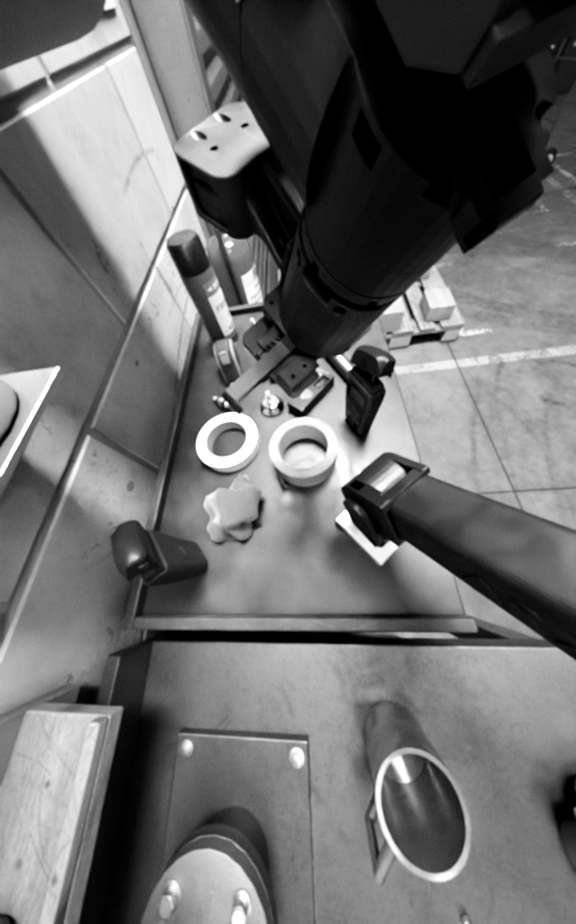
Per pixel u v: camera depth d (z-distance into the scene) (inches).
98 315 14.76
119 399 15.83
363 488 8.74
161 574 9.93
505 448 52.15
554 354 60.43
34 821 7.82
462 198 2.26
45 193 12.20
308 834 10.52
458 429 55.61
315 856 10.57
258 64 2.42
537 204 88.98
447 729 11.62
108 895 10.96
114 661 12.52
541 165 2.39
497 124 2.26
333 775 11.52
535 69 2.30
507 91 2.25
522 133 2.32
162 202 22.83
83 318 13.74
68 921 6.95
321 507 14.58
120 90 18.28
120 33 18.82
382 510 7.74
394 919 9.62
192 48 22.13
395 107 2.05
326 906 9.98
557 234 80.07
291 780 11.28
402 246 2.81
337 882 10.19
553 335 62.95
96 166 15.50
